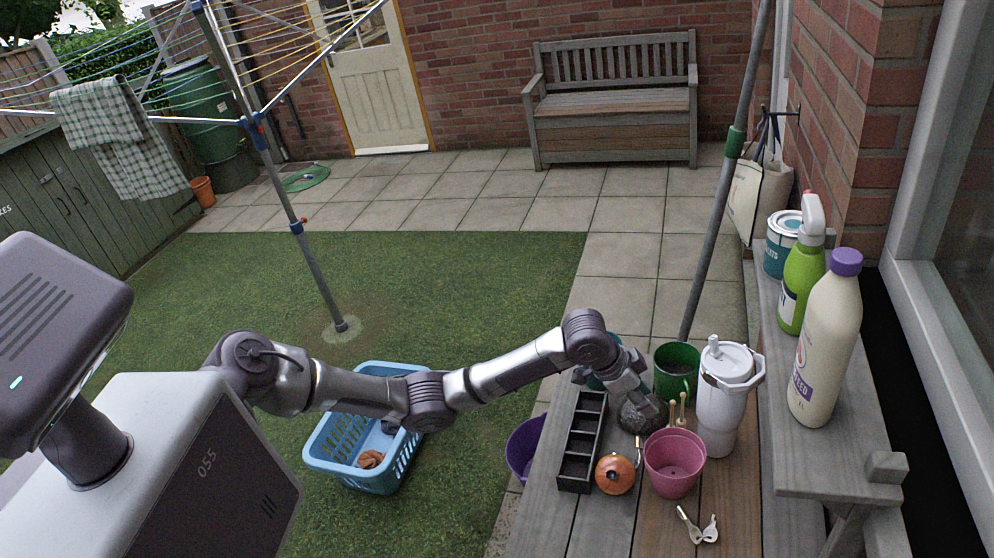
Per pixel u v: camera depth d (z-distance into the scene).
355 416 2.230
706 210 3.248
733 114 3.835
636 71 3.822
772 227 0.832
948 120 0.692
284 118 5.076
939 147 0.719
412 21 4.115
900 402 0.696
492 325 2.748
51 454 0.473
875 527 0.572
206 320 3.285
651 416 0.951
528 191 3.860
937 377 0.663
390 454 1.886
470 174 4.280
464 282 3.096
